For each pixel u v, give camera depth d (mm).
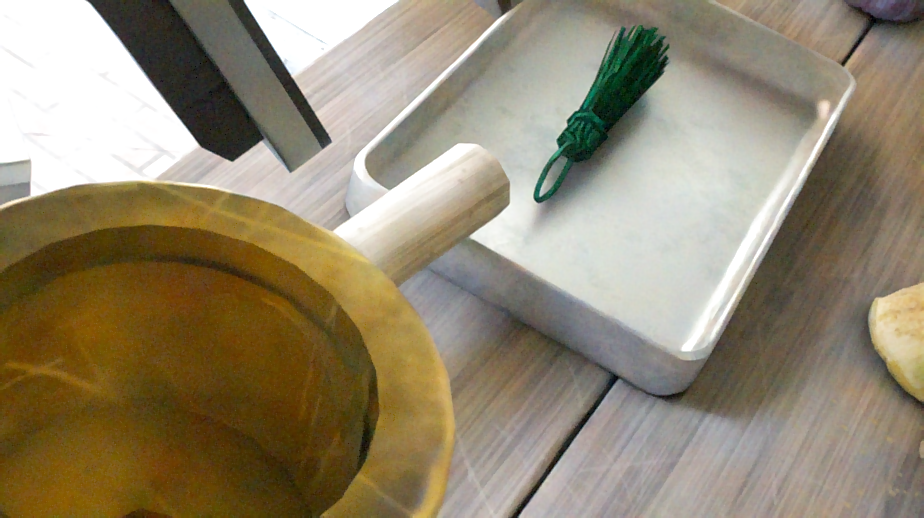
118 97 1720
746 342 447
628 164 494
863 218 510
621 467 396
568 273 445
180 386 95
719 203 491
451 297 428
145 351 91
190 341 91
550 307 413
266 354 90
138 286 86
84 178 1605
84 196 83
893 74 589
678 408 418
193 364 93
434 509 74
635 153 499
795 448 418
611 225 467
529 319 421
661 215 478
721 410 422
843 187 521
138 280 86
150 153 1662
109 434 94
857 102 566
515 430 396
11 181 671
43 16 1797
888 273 491
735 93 543
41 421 92
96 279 84
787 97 550
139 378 94
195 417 96
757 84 552
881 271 490
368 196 424
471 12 543
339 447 85
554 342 425
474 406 399
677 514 389
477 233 448
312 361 87
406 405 78
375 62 505
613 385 422
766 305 462
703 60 555
